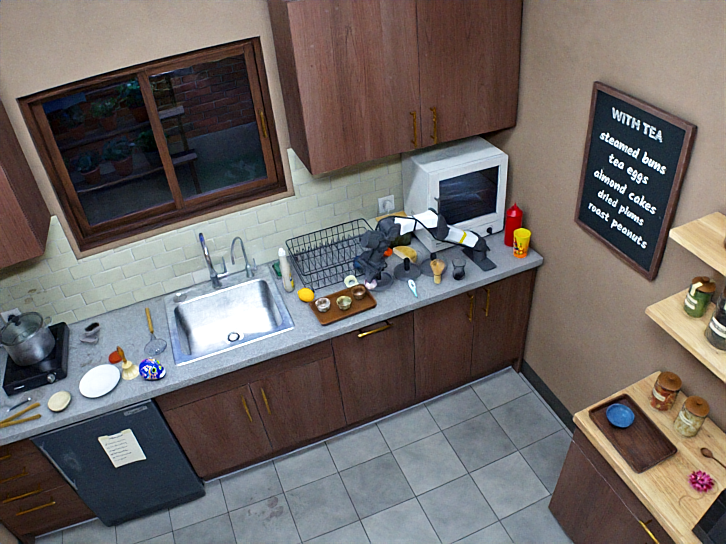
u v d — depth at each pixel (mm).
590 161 2006
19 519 2258
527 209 2577
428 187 2441
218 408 2345
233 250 2388
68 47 1803
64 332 2318
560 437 2764
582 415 1870
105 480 2274
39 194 2029
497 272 2506
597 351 2369
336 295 2453
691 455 1680
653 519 1617
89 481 2239
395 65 2033
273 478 2717
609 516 1874
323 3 1789
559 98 2086
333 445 2858
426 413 2978
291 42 1848
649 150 1701
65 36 1776
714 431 1740
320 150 2123
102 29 1818
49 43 1765
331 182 2592
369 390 2679
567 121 2089
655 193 1738
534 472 2620
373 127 2155
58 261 2250
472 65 2159
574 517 2139
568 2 1836
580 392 2595
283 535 2459
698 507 1529
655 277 1877
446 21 2002
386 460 2759
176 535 2476
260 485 2688
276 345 2243
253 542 2436
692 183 1597
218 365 2175
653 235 1807
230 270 2649
